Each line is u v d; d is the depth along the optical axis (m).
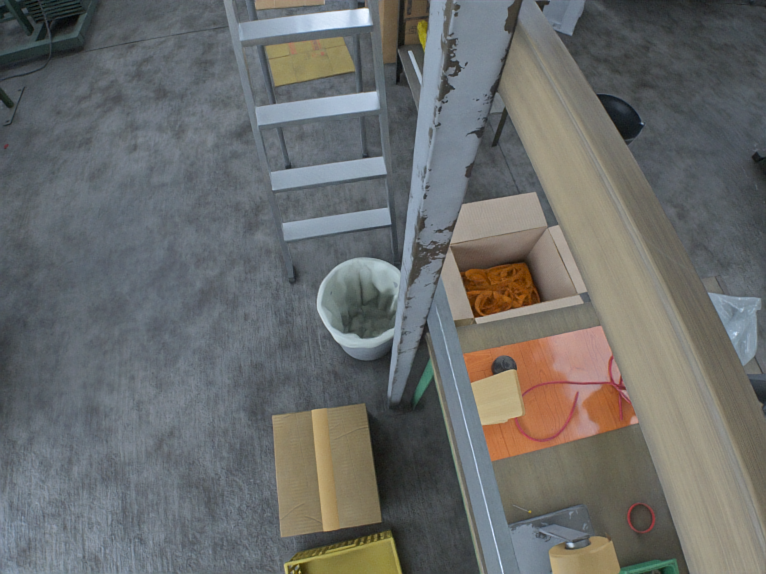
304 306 1.730
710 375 0.132
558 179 0.207
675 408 0.147
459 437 0.551
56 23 2.627
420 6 2.146
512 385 0.703
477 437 0.496
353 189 2.002
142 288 1.744
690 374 0.138
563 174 0.202
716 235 1.949
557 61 0.202
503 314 1.411
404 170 2.062
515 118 0.242
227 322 1.689
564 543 0.599
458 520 1.389
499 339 0.858
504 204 1.592
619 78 2.447
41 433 1.457
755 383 0.590
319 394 1.573
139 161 2.056
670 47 2.635
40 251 1.810
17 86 2.328
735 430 0.124
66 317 1.672
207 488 1.409
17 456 1.411
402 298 0.592
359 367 1.624
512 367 0.784
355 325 1.658
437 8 0.223
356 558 1.323
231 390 1.568
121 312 1.692
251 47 2.474
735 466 0.121
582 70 2.463
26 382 1.540
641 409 0.168
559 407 0.797
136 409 1.520
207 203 1.948
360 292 1.590
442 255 0.457
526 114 0.228
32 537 1.288
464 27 0.213
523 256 1.789
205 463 1.447
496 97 1.977
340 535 1.359
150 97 2.268
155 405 1.530
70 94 2.285
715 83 2.489
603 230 0.178
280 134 1.763
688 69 2.535
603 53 2.554
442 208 0.371
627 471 0.745
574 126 0.185
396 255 1.781
